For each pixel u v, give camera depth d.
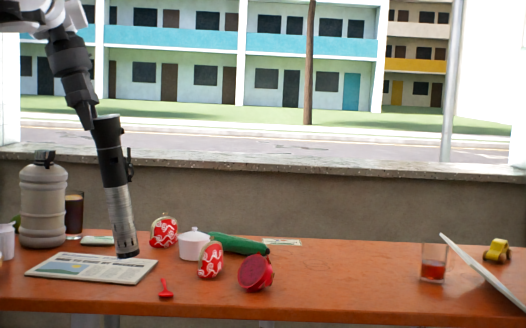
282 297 1.441
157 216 2.825
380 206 2.850
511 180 2.769
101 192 2.801
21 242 1.724
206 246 1.537
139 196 2.809
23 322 2.878
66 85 1.291
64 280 1.480
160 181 2.802
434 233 2.876
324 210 2.845
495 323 1.395
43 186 1.693
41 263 1.576
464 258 1.431
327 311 1.379
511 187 2.856
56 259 1.618
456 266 1.775
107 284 1.468
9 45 2.881
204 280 1.534
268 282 1.465
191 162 2.714
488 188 2.853
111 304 1.361
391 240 2.875
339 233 2.863
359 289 1.527
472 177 2.762
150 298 1.389
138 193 2.807
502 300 1.500
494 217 2.874
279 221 2.846
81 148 2.919
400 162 3.024
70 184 2.792
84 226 2.821
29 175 1.685
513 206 2.869
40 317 2.877
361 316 1.382
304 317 1.379
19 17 1.032
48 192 1.704
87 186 2.795
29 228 1.710
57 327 2.886
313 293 1.480
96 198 2.804
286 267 1.679
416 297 1.489
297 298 1.439
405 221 2.864
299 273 1.632
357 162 2.932
